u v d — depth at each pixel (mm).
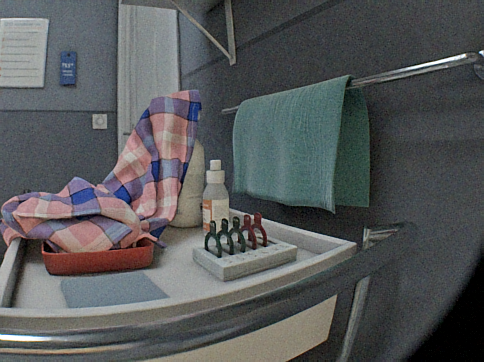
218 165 446
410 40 277
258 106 467
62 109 1780
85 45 1863
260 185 441
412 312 223
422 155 263
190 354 208
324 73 426
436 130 246
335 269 150
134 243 356
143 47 1666
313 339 256
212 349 215
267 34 559
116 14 1949
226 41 706
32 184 1673
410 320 220
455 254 192
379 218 315
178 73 968
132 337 105
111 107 1882
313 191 347
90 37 1878
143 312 188
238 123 507
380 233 239
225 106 713
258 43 588
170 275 297
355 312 247
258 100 478
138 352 101
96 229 322
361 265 152
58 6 1824
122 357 98
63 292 240
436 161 243
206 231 465
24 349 87
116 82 1908
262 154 441
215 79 759
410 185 276
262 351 232
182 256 356
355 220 354
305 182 358
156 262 337
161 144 484
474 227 176
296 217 473
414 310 221
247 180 487
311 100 355
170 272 306
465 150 205
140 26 1738
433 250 224
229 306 128
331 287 139
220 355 217
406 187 281
